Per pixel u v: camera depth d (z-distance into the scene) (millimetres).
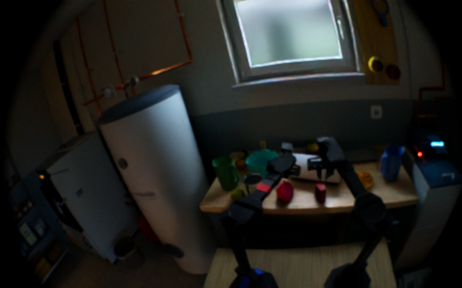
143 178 1156
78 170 1620
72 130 2214
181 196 1274
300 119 1367
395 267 1087
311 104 1292
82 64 1633
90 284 1615
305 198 1017
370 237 461
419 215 839
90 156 1770
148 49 1395
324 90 1218
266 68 1319
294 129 1416
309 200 997
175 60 1393
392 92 1052
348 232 964
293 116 1372
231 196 1096
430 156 917
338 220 1334
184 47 1325
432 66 820
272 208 1019
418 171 894
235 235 601
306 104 1303
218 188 1271
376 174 1001
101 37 1424
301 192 1064
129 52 1445
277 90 1315
